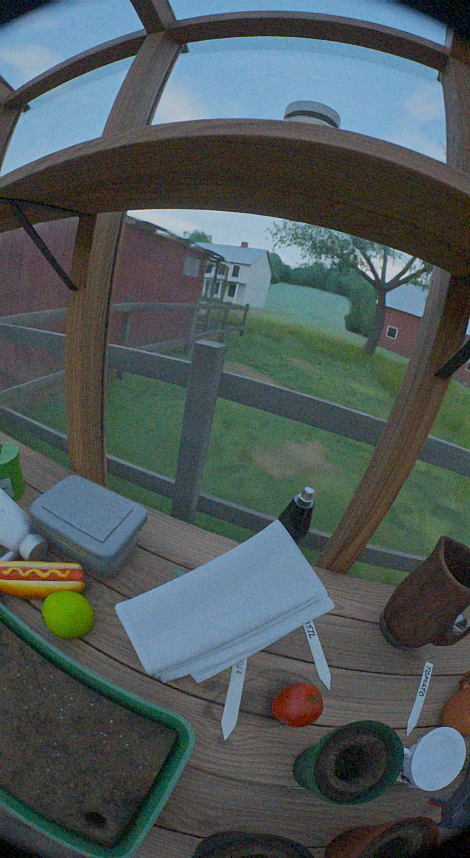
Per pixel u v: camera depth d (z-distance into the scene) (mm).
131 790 113
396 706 240
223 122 119
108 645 300
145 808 96
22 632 243
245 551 322
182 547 492
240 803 126
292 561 316
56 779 95
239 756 190
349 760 156
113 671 268
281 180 186
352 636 364
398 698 252
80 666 225
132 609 291
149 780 129
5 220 326
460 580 329
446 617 277
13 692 168
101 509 413
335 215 238
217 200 275
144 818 81
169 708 240
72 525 371
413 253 259
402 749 129
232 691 274
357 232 269
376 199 165
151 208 335
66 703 186
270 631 286
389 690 268
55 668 219
